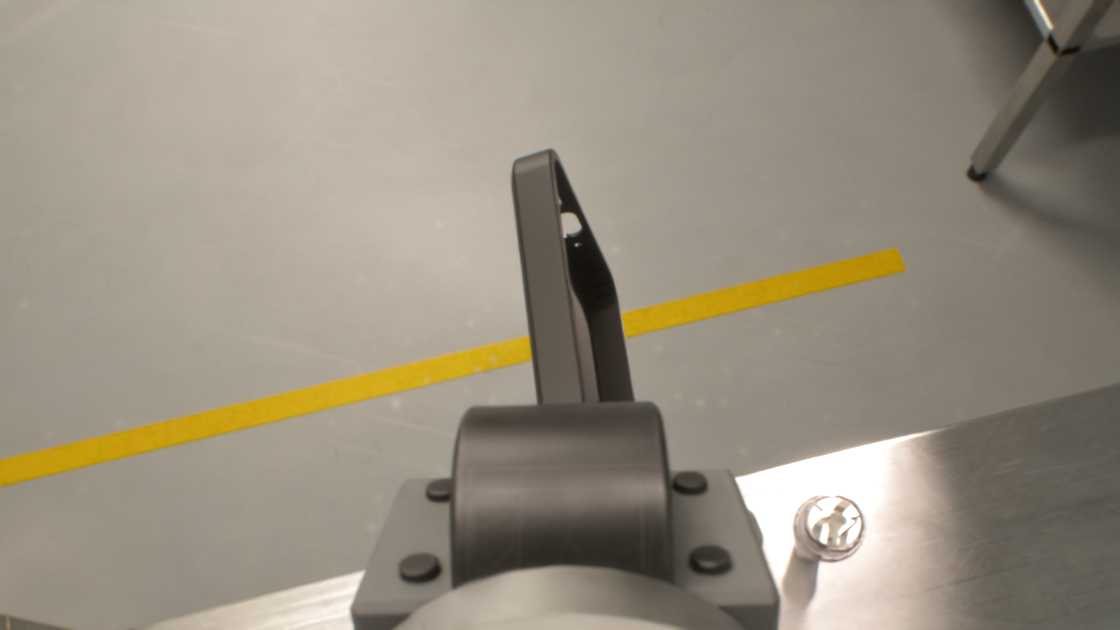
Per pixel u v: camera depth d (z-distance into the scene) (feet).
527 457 0.377
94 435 4.773
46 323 4.995
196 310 4.992
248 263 5.077
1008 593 1.750
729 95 5.339
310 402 4.792
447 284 4.995
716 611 0.365
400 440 4.710
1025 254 4.942
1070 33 4.007
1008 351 4.762
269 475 4.671
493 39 5.526
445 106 5.378
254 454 4.710
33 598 4.502
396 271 5.031
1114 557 1.766
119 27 5.647
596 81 5.402
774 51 5.431
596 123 5.305
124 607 4.473
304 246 5.101
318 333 4.923
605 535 0.362
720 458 4.624
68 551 4.574
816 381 4.742
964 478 1.826
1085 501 1.803
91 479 4.694
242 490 4.649
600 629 0.303
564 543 0.363
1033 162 5.127
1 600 4.504
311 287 5.016
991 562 1.770
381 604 0.377
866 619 1.743
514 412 0.406
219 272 5.064
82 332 4.970
